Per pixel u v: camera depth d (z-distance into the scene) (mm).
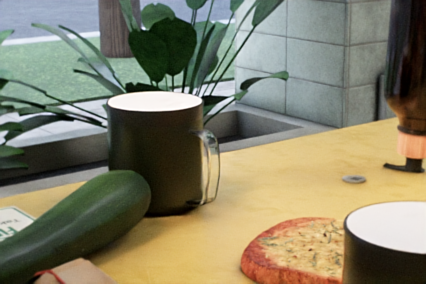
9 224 749
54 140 2058
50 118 1900
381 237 447
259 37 2344
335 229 696
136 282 631
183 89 2109
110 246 700
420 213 474
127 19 2037
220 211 782
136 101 770
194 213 777
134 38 1915
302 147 995
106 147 2148
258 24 2128
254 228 739
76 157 2102
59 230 632
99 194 675
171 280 635
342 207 791
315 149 986
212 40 2106
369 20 2133
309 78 2219
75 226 643
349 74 2126
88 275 498
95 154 2133
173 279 637
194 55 2241
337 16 2112
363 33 2129
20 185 1717
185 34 1949
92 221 655
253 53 2373
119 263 666
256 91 2387
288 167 917
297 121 2239
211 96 1876
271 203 803
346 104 2139
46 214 647
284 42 2271
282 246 664
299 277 614
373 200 810
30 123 1876
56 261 623
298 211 781
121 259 674
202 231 733
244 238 717
